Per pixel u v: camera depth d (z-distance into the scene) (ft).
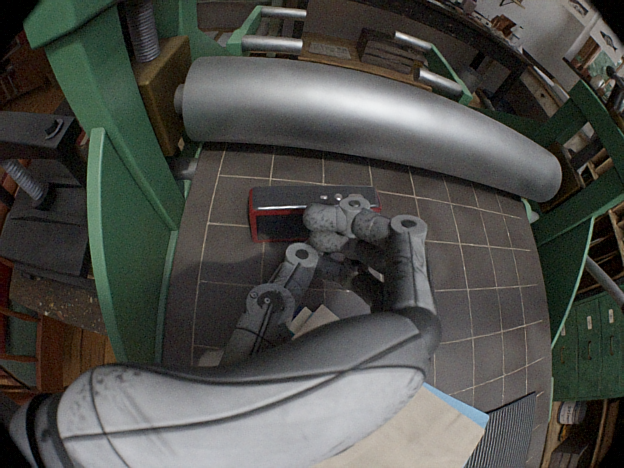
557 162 0.738
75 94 0.261
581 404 2.242
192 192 0.692
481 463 0.479
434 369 0.614
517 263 0.831
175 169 0.885
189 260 0.617
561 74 4.064
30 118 0.464
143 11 0.314
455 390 0.596
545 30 3.570
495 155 0.668
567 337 2.993
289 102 0.557
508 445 0.508
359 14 5.047
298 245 0.471
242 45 1.277
